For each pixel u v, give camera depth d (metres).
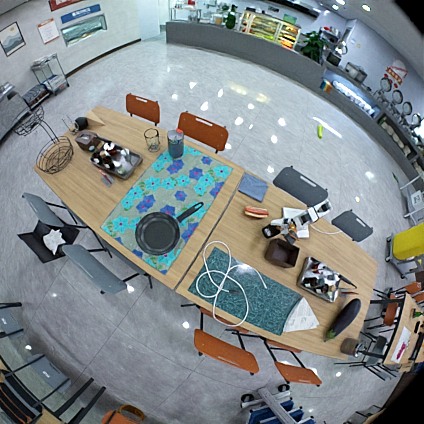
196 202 0.834
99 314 1.200
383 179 1.897
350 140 2.224
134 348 1.088
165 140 0.997
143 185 0.869
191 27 3.060
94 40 2.838
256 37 2.579
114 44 3.422
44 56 1.916
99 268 0.745
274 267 0.705
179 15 4.176
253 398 0.753
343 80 2.292
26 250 1.383
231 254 0.734
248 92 2.508
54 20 1.540
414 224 1.471
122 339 1.118
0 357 0.346
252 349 1.077
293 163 1.880
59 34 1.954
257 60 3.123
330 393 0.592
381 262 1.287
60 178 0.890
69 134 1.047
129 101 1.185
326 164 1.911
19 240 1.421
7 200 1.627
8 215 1.539
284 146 1.991
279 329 0.577
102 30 2.912
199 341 0.576
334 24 2.031
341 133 2.274
